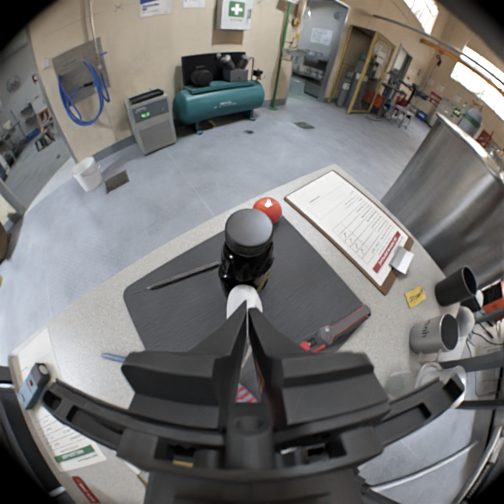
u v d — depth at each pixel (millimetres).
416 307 341
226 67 1482
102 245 1103
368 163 2005
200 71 1346
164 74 1339
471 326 710
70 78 685
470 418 573
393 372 268
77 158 1344
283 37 1502
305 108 2711
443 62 2843
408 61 3049
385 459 560
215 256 350
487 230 313
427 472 374
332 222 425
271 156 1772
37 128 2175
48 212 1170
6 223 899
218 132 1945
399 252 399
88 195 1319
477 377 785
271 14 1202
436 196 465
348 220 435
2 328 518
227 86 1603
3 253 776
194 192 1426
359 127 2650
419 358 258
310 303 325
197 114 1649
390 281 365
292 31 1526
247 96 1802
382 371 270
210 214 1332
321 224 418
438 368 192
